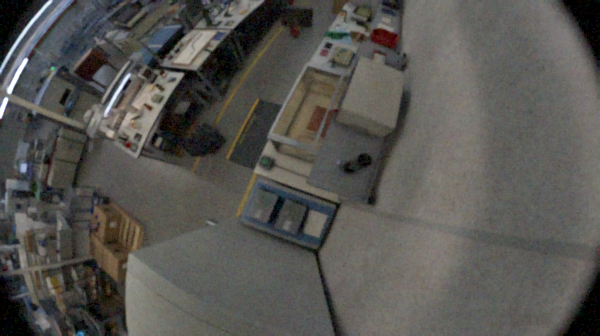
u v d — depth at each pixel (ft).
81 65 5.404
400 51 3.810
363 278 1.838
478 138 0.960
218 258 2.398
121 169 7.881
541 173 0.385
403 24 4.007
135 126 4.810
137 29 6.591
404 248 1.431
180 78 5.380
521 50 0.441
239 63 8.025
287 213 4.370
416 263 1.163
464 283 0.630
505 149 0.679
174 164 7.368
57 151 5.666
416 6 2.900
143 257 1.473
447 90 1.505
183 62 5.454
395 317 0.976
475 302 0.477
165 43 5.571
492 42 0.729
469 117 1.101
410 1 3.514
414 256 1.235
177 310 1.279
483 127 0.917
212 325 1.263
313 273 3.095
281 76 8.540
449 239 0.951
